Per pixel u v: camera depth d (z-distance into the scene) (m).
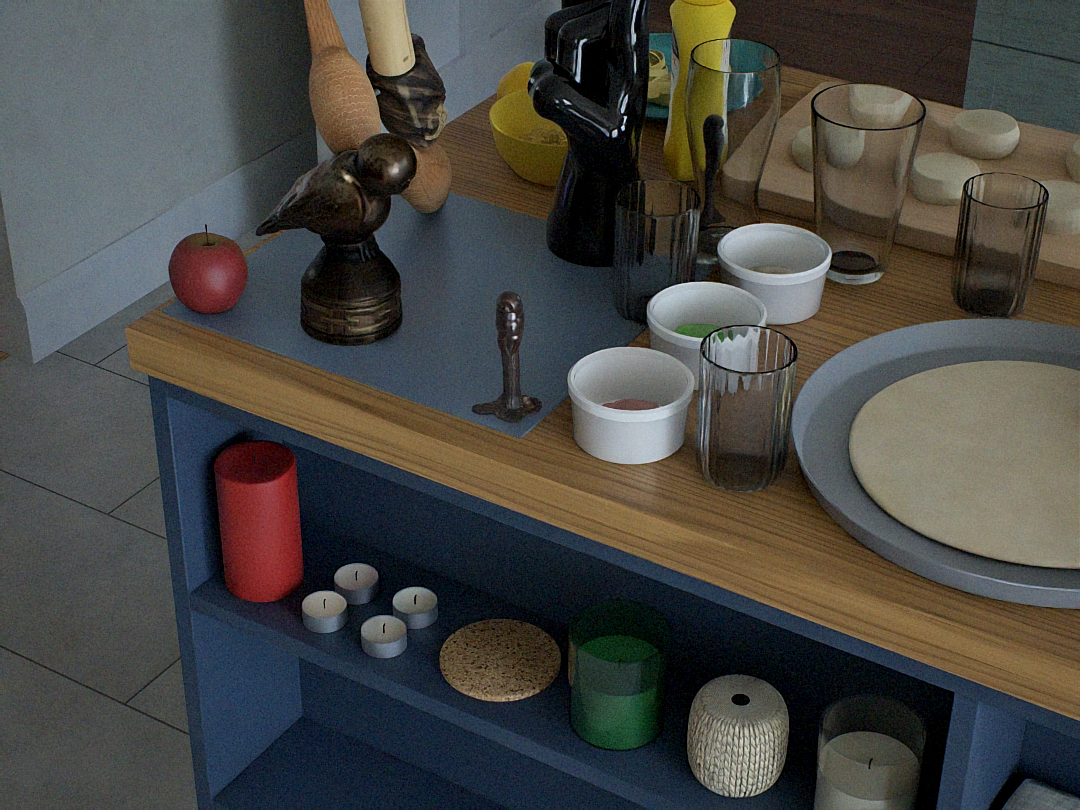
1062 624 1.257
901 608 1.272
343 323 1.520
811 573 1.300
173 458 1.636
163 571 2.784
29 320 3.205
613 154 1.564
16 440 3.058
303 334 1.546
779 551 1.319
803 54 4.353
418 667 1.632
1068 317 1.581
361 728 1.898
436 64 3.661
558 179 1.639
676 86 1.735
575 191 1.618
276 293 1.599
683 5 1.717
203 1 3.366
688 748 1.512
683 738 1.562
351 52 3.366
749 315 1.515
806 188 1.726
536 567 1.666
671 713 1.587
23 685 2.579
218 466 1.654
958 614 1.264
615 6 1.518
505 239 1.680
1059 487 1.363
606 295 1.601
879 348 1.513
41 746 2.483
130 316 3.377
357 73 1.518
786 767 1.535
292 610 1.693
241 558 1.677
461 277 1.624
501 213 1.720
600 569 1.626
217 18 3.411
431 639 1.662
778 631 1.553
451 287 1.610
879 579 1.294
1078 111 3.073
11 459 3.014
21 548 2.826
